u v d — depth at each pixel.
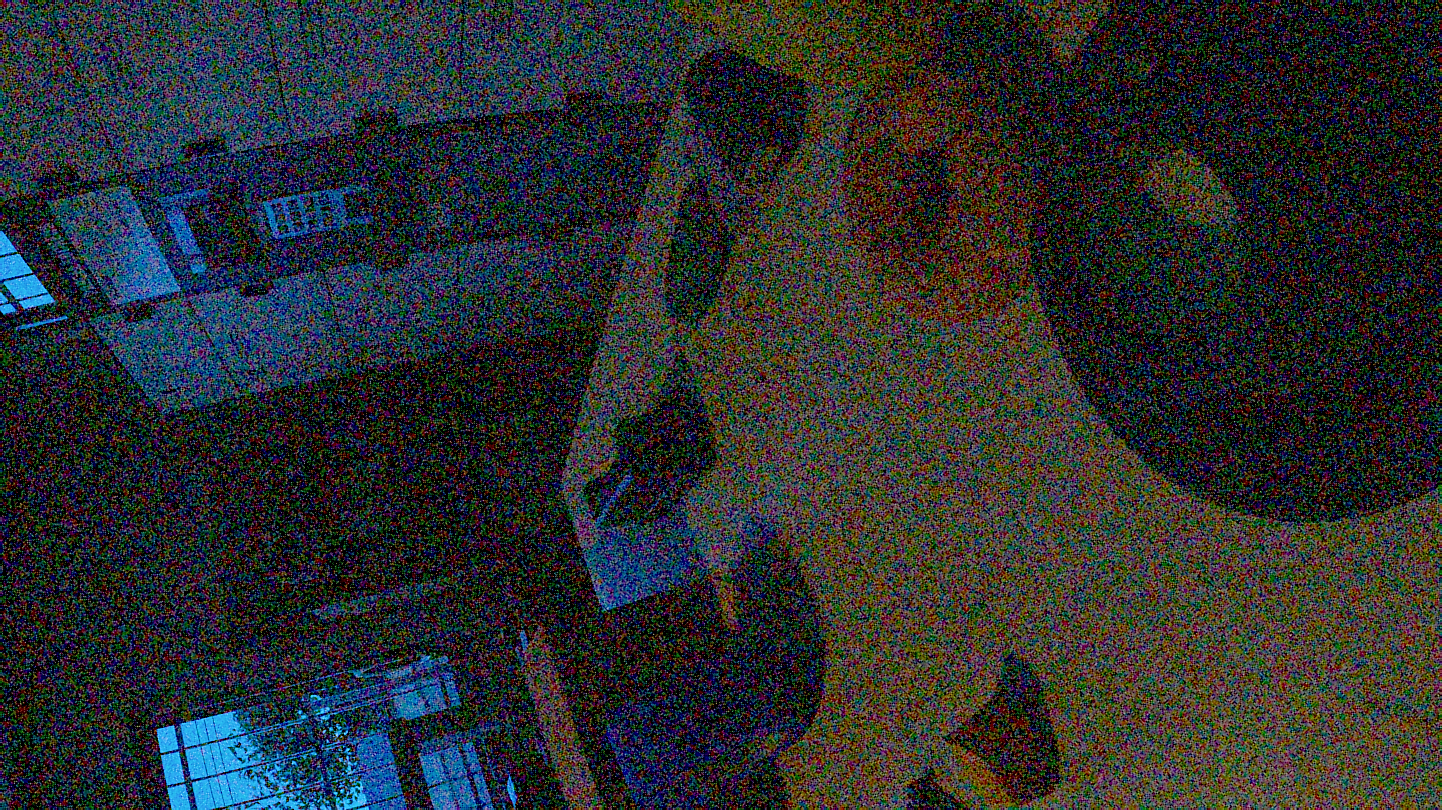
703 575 0.521
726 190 0.320
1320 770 0.137
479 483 3.010
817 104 0.286
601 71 1.649
